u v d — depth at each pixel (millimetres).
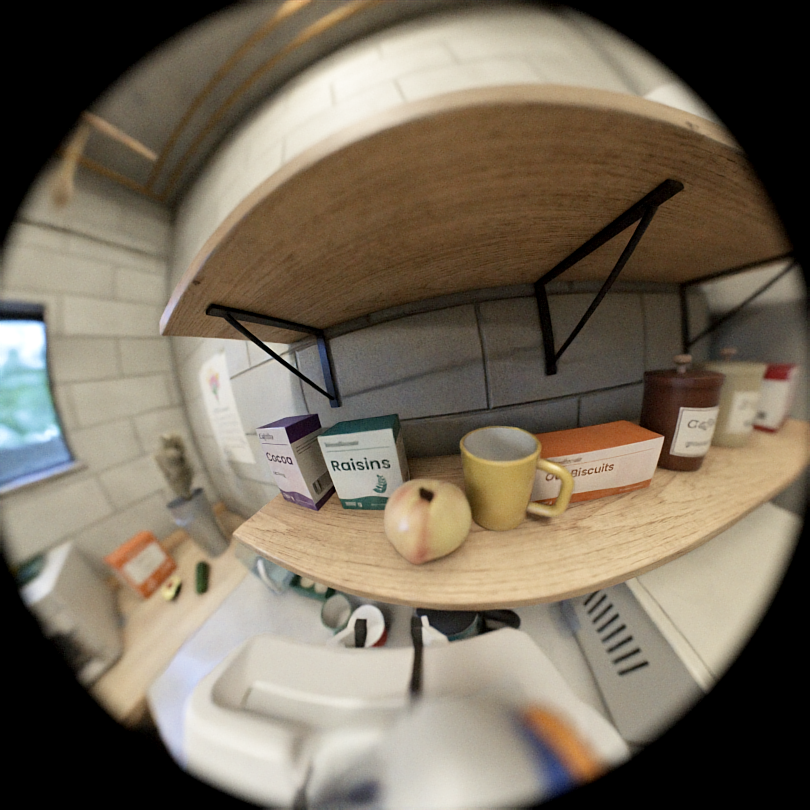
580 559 75
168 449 324
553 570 79
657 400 102
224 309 126
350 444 186
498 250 135
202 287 89
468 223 99
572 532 99
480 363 267
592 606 115
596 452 110
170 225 384
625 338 184
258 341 176
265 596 295
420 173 58
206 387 473
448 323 264
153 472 397
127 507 258
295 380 356
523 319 234
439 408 298
